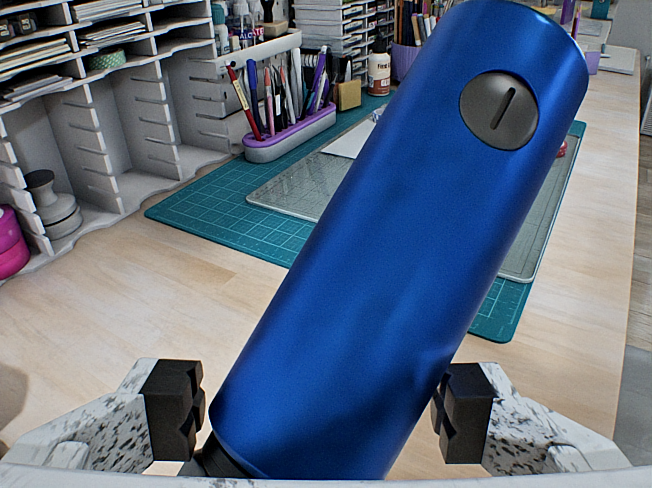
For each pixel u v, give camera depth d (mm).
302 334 91
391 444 92
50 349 397
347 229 95
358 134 760
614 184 614
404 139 97
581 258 480
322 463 85
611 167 658
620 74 1095
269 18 814
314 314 91
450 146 93
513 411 90
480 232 93
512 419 91
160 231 553
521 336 393
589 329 395
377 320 88
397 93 109
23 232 518
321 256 96
